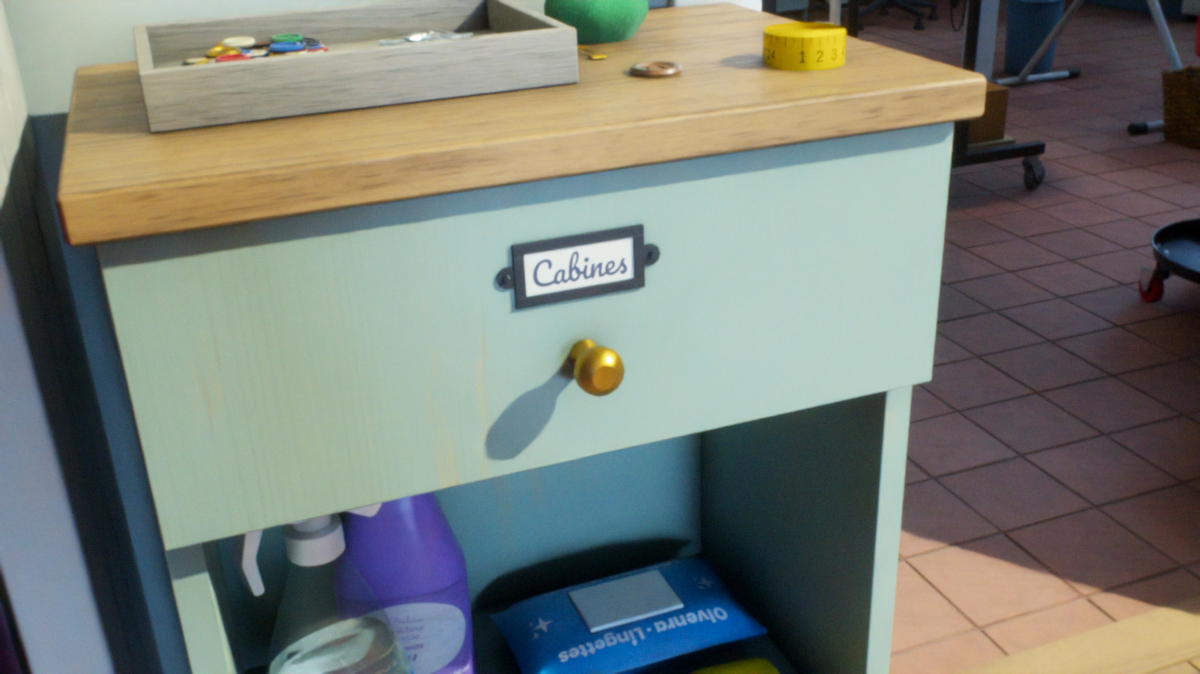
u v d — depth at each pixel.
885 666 0.781
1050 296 2.448
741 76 0.610
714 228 0.582
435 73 0.579
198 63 0.600
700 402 0.620
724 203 0.579
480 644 0.917
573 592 0.904
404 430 0.564
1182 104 3.382
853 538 0.760
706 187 0.572
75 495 0.607
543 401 0.585
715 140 0.550
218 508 0.544
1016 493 1.771
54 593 0.600
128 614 0.745
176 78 0.537
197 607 0.582
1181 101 3.380
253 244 0.503
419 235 0.529
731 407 0.628
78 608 0.608
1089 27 5.160
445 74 0.581
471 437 0.578
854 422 0.731
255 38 0.677
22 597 0.595
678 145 0.545
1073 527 1.684
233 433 0.533
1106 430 1.934
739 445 0.902
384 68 0.569
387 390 0.552
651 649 0.864
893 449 0.709
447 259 0.538
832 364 0.642
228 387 0.524
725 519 0.955
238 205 0.483
